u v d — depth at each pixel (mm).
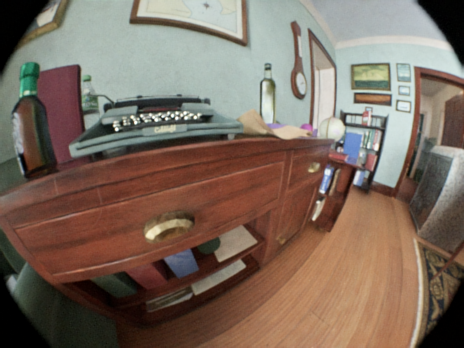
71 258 85
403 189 1210
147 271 233
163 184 159
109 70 260
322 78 1459
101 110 302
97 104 216
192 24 322
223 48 468
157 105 289
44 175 57
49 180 56
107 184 113
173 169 161
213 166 196
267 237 436
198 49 414
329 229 732
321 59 1133
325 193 744
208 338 276
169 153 138
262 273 596
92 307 102
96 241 113
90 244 107
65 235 80
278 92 774
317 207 806
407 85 535
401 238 499
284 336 266
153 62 345
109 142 128
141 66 326
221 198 227
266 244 450
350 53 1014
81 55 159
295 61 752
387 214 820
